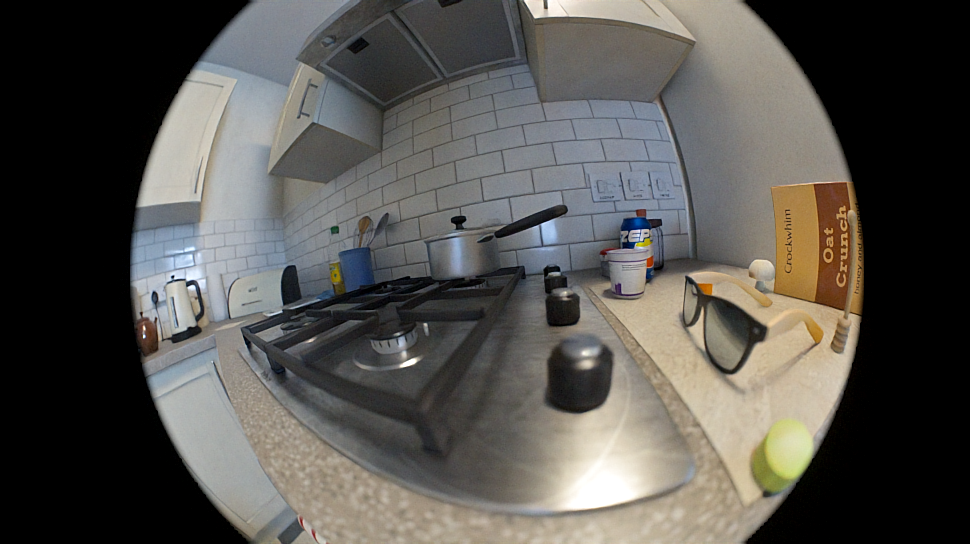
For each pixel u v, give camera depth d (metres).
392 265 0.692
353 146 0.537
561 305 0.204
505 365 0.152
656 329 0.160
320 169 0.585
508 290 0.273
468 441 0.081
